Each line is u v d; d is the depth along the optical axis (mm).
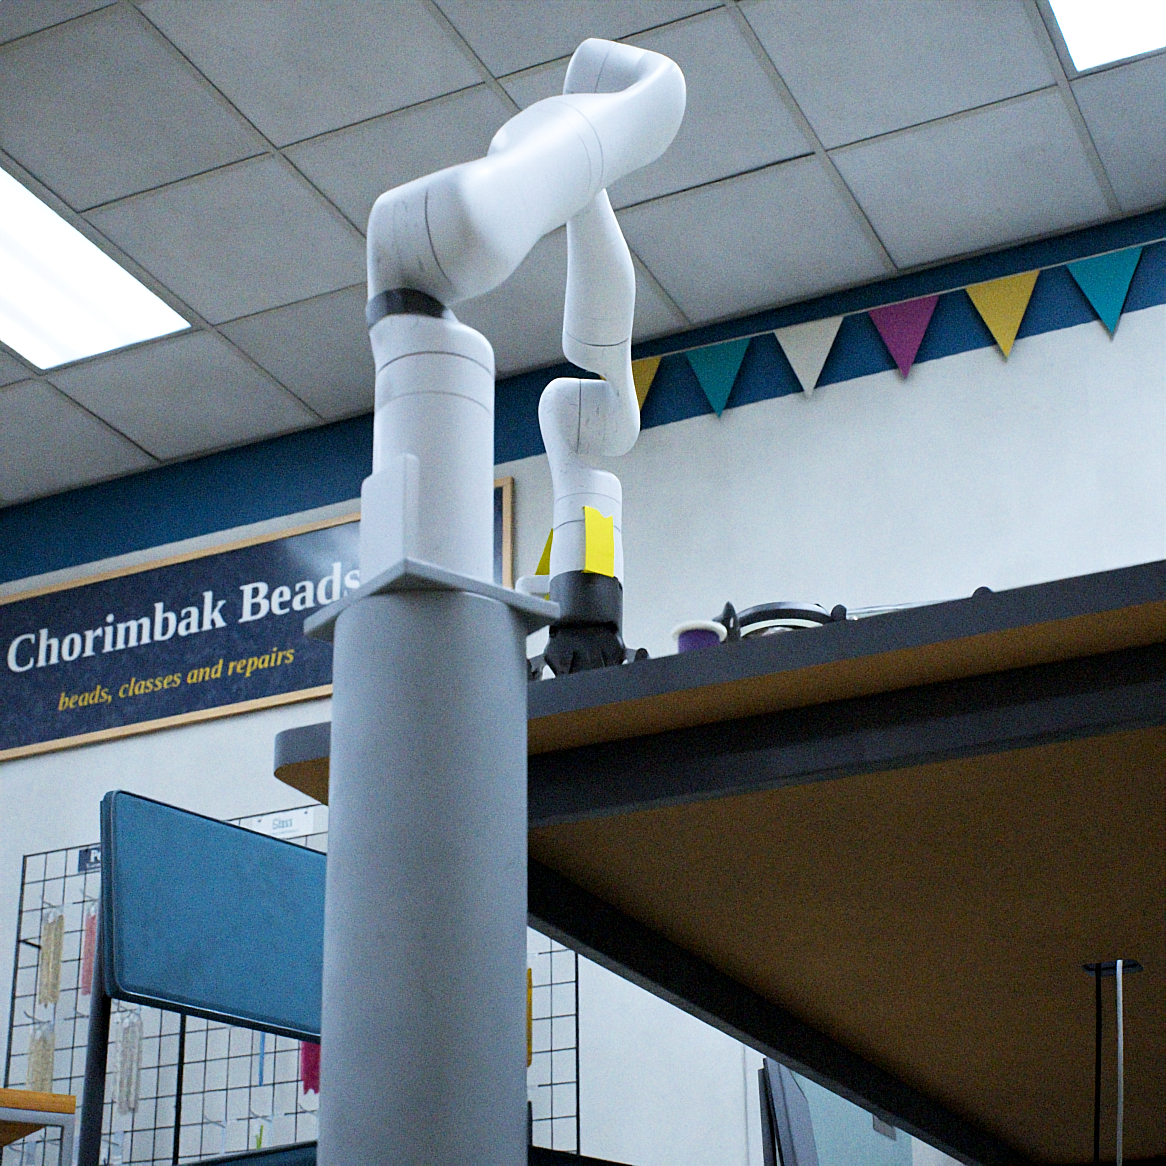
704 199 5490
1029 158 5345
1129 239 5560
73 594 6749
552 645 2140
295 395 6380
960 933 2291
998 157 5339
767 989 2505
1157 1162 3603
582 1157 1939
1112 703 1567
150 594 6610
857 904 2184
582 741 1741
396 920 1443
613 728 1715
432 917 1443
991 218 5585
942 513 5547
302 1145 1857
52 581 6827
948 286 5749
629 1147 5375
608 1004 5523
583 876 2083
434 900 1447
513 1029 1454
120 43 4899
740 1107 5281
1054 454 5463
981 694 1613
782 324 5939
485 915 1459
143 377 6268
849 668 1606
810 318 5906
